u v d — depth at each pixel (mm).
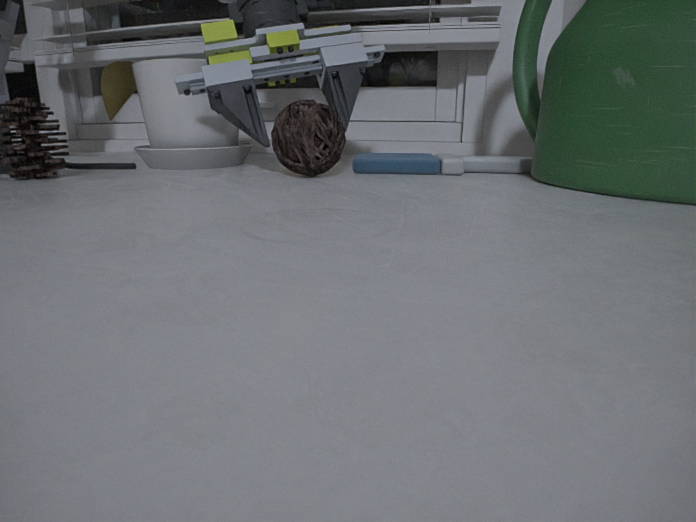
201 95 454
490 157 440
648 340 107
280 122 375
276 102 704
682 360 97
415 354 101
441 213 252
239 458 69
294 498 62
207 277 150
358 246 187
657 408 81
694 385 88
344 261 167
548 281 147
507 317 120
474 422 78
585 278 150
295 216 243
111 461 68
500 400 84
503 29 573
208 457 70
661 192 290
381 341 107
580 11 335
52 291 137
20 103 384
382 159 424
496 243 192
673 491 62
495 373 93
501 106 602
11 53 808
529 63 415
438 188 344
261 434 75
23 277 149
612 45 295
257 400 84
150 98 454
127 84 527
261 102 698
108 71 496
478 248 184
